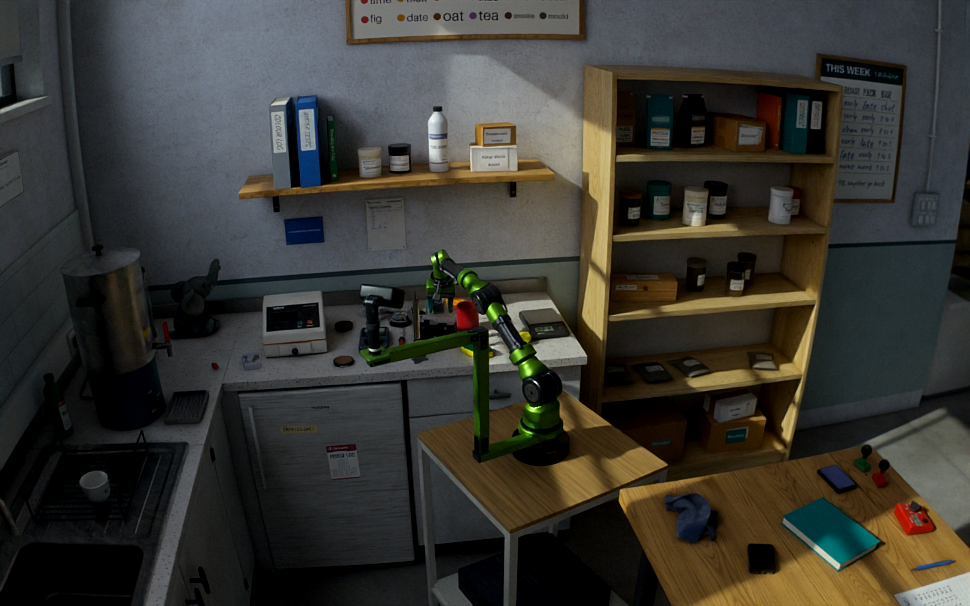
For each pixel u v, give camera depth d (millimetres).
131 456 1953
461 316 2729
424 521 2443
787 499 1740
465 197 2929
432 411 2589
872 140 3078
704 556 1573
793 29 2834
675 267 3165
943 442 3427
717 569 1528
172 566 1567
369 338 1773
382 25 2610
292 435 2522
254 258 2892
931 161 3153
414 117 2776
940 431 3529
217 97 2624
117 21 2434
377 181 2591
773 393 3380
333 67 2654
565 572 2462
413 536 3027
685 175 3008
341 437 2553
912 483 3134
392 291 1753
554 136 2884
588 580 2418
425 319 2668
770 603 1408
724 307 2898
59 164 2395
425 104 2763
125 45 2477
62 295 2388
